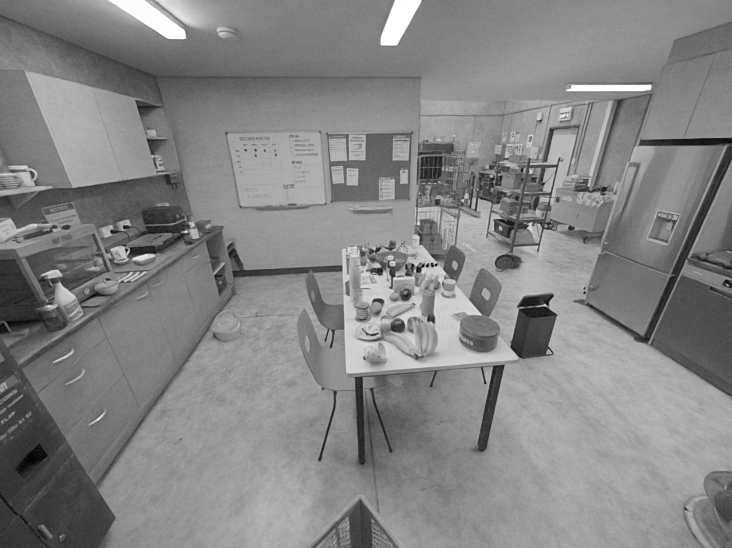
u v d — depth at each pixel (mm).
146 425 1927
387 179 3810
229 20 1823
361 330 1628
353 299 1845
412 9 1541
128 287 1834
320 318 2218
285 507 1473
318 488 1552
